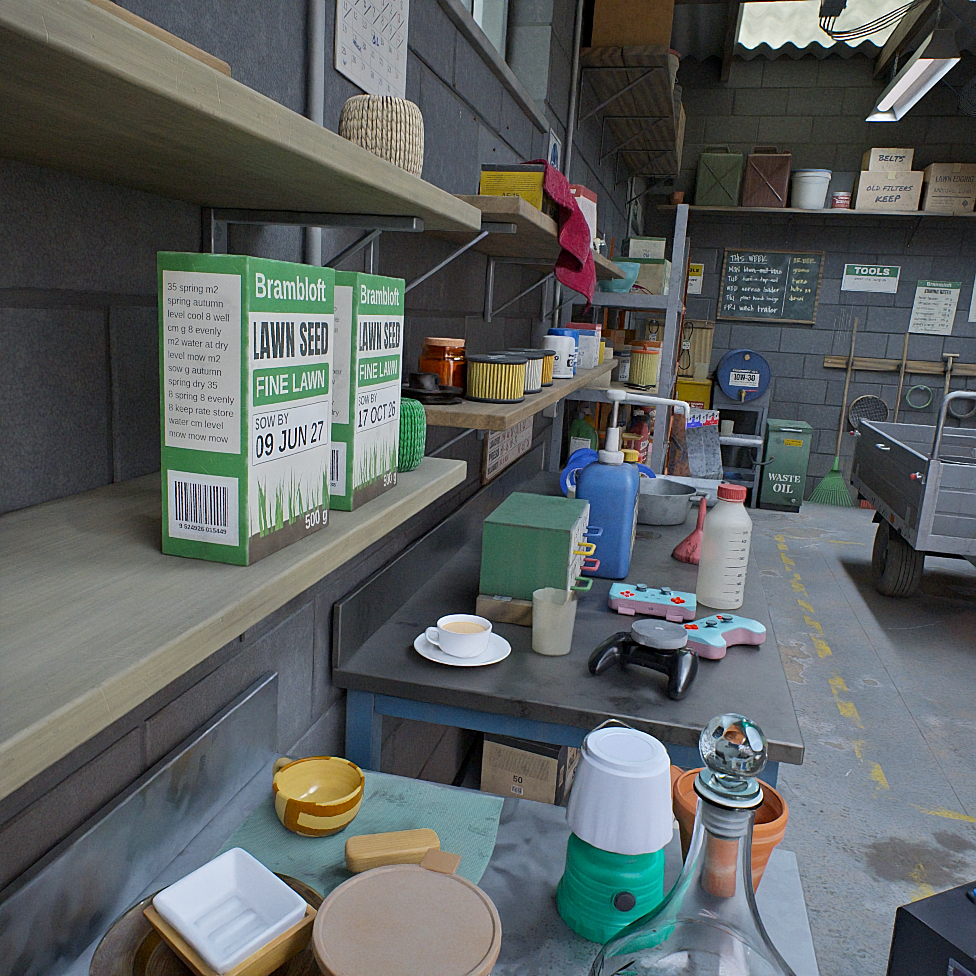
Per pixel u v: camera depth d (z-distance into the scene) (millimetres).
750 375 6637
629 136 4168
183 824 898
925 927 1635
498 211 1112
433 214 780
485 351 2094
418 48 1411
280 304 552
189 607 471
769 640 1519
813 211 6563
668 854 946
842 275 6906
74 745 361
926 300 6796
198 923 757
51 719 346
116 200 732
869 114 6216
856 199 6537
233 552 546
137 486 749
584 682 1297
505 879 888
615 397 1792
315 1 1011
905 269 6796
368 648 1374
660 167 4960
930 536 3875
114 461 770
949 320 6785
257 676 1080
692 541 1984
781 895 893
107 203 721
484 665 1336
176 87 381
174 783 872
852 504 7206
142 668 401
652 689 1288
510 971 767
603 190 4103
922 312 6818
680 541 2159
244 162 546
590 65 3030
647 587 1774
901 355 6914
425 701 1269
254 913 765
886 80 6597
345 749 1343
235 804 989
